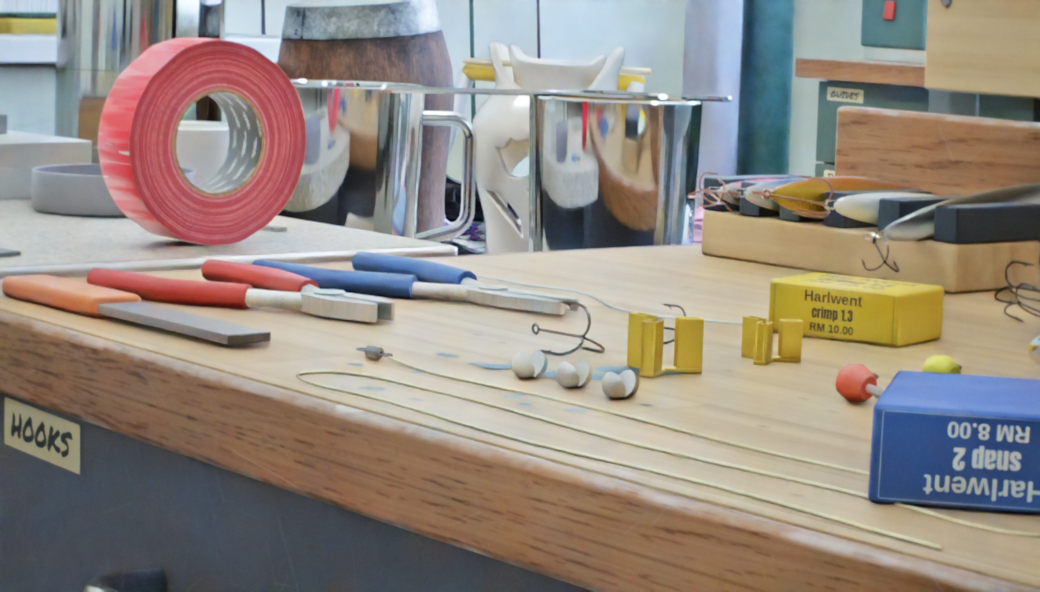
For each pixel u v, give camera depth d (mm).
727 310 953
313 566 767
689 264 1116
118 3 1650
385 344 829
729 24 3680
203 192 1120
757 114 3766
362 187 1407
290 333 848
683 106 1337
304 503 769
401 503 675
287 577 780
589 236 1334
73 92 1673
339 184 1404
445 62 1723
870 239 1027
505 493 637
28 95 2851
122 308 857
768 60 3753
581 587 661
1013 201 1074
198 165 1508
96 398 814
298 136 1149
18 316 866
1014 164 1174
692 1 3687
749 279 1063
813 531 554
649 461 634
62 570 907
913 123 1225
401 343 833
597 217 1332
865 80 3420
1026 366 826
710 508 578
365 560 743
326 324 874
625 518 599
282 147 1144
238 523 802
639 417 695
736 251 1140
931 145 1217
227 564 809
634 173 1328
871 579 533
